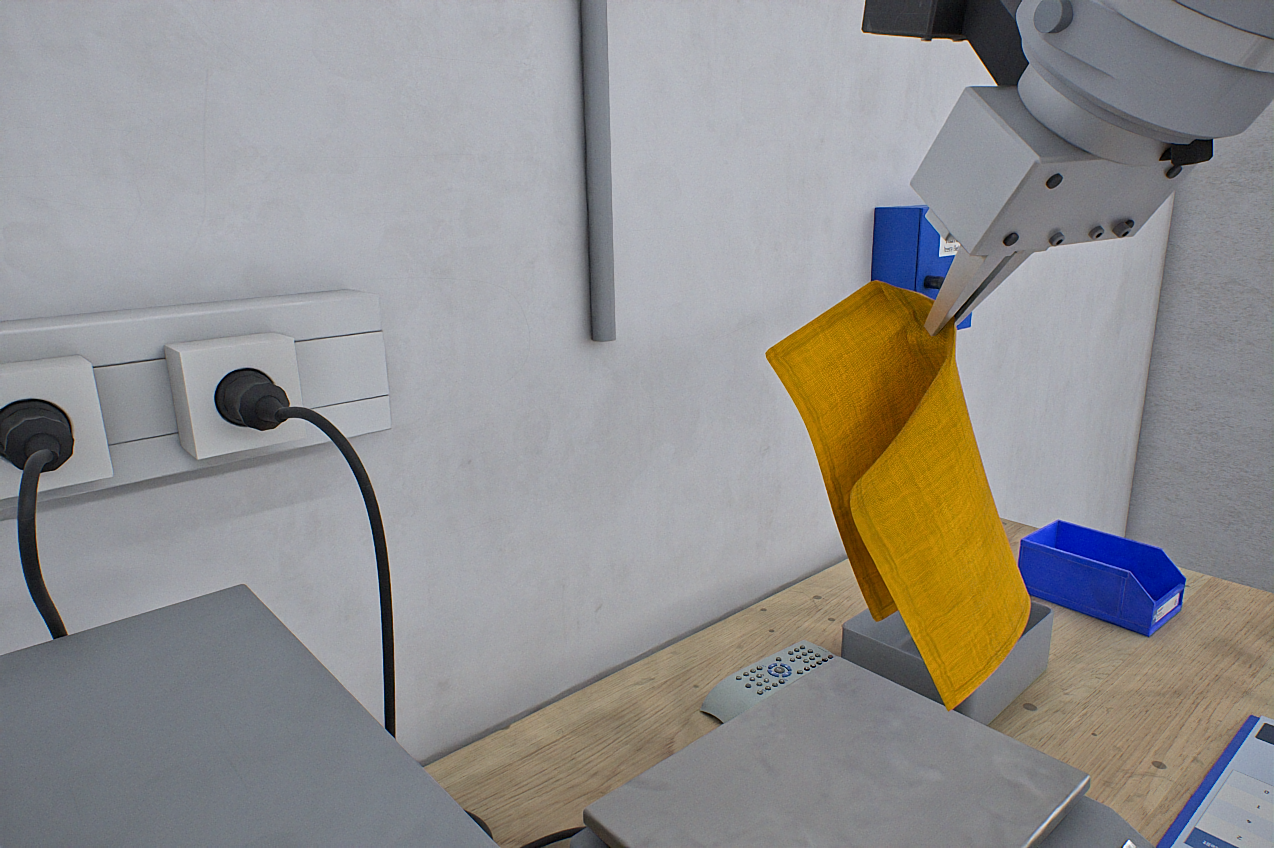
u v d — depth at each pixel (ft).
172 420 1.891
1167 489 6.729
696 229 3.119
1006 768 2.044
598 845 1.939
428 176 2.388
